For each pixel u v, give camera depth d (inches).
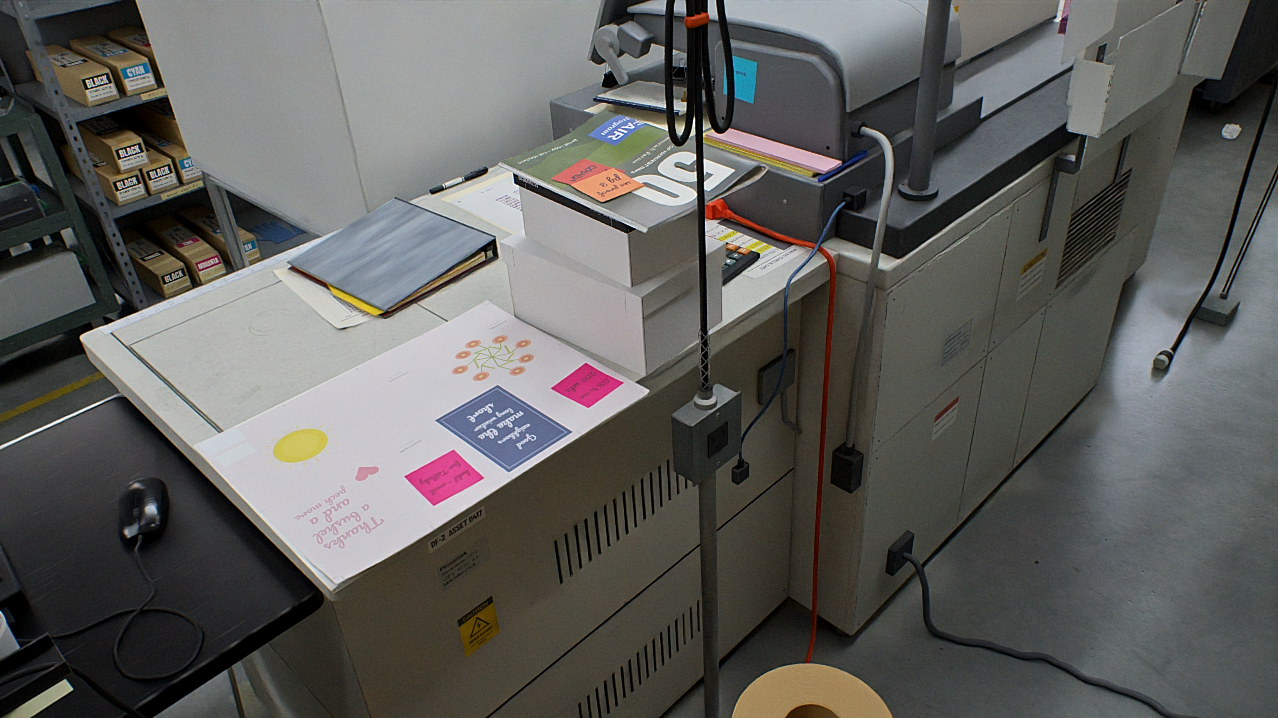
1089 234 93.87
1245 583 91.38
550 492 59.08
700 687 85.07
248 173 93.65
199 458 53.00
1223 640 86.20
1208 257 141.61
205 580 48.16
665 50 42.42
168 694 43.11
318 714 66.47
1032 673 84.43
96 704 42.37
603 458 61.70
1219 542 95.79
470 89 83.13
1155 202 130.16
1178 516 99.01
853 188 67.62
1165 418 111.96
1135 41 70.76
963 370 82.00
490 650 60.61
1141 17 77.03
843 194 67.51
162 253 141.63
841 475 75.58
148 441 57.81
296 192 87.91
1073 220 88.48
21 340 126.53
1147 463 105.82
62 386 129.75
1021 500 102.14
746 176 54.04
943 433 84.12
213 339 62.49
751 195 70.64
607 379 55.91
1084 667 84.65
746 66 69.98
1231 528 97.25
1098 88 71.11
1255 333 125.06
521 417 53.42
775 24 67.84
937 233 69.18
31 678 37.01
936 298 72.50
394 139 79.34
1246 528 97.14
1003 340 86.46
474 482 49.10
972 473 93.90
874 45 67.22
